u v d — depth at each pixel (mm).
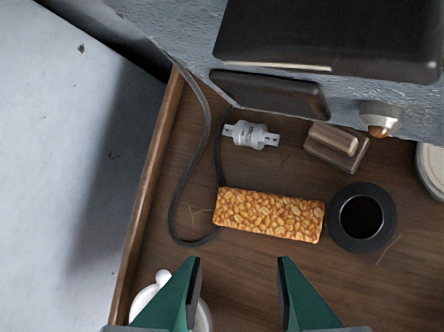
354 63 70
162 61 626
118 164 598
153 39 174
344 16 70
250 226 406
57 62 439
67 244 524
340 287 378
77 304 564
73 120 490
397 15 64
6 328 431
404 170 371
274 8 79
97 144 544
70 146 495
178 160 473
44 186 465
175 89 469
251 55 83
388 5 65
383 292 359
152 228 473
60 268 518
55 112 457
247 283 417
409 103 163
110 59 526
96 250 588
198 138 467
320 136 361
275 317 398
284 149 424
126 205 640
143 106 624
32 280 469
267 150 432
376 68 69
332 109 215
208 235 443
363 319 362
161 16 144
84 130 513
